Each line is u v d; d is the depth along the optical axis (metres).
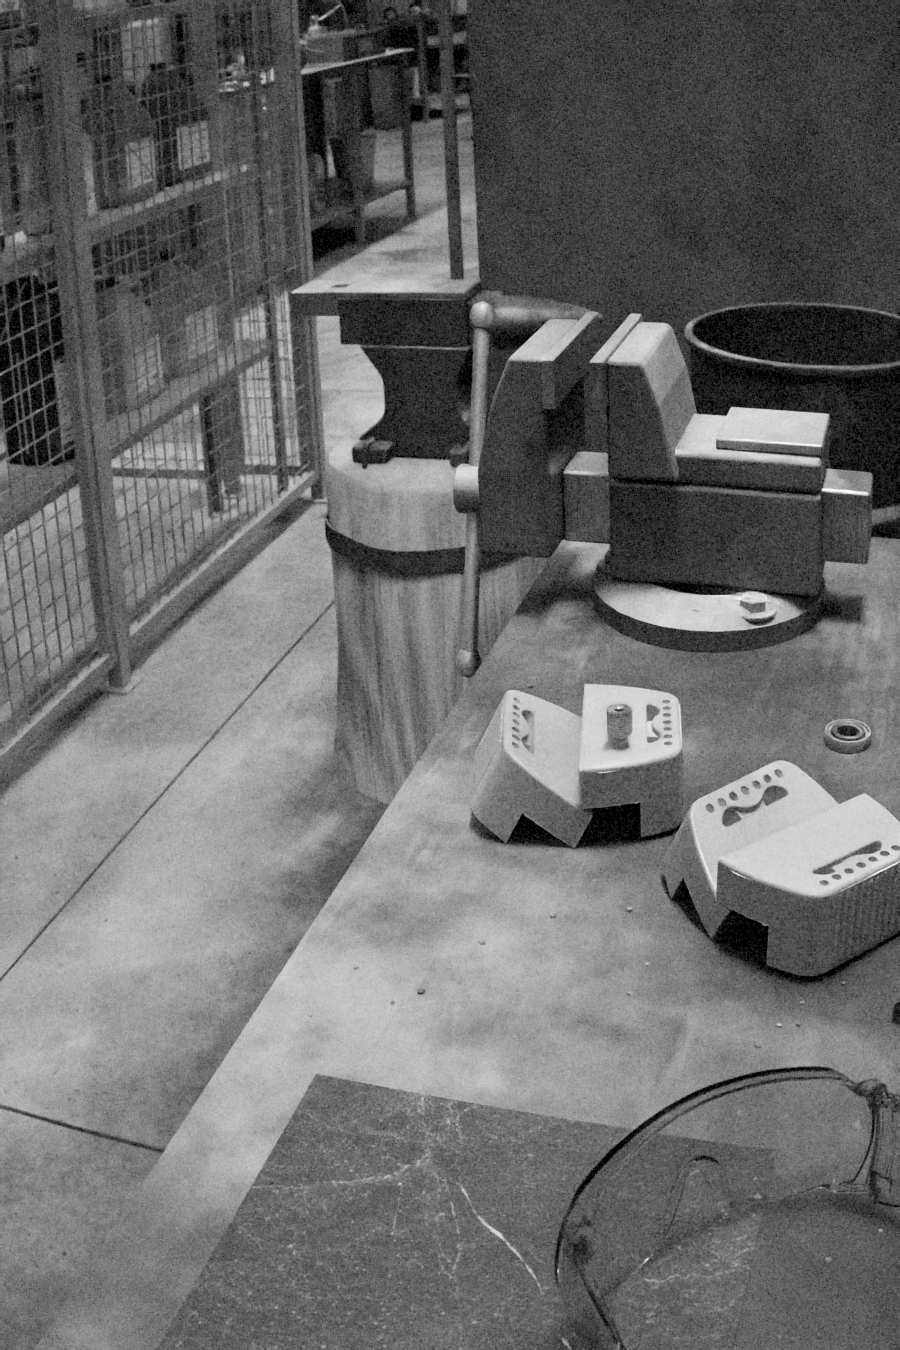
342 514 2.723
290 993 0.764
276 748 3.043
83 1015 2.300
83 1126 2.069
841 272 2.890
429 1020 0.739
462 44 16.439
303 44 7.706
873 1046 0.694
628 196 2.975
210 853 2.707
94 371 3.088
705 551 1.103
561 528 1.154
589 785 0.853
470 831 0.892
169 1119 2.081
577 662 1.083
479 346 1.178
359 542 2.687
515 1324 0.561
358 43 7.794
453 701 2.736
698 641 1.083
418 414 2.718
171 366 3.762
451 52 2.977
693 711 1.007
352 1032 0.734
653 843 0.868
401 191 9.764
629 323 1.149
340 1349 0.553
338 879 2.611
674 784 0.864
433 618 2.681
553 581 1.215
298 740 3.068
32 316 3.063
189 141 3.633
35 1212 1.913
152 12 3.173
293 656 3.422
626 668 1.069
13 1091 2.138
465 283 2.678
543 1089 0.688
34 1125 2.071
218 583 3.837
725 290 2.986
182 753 3.047
